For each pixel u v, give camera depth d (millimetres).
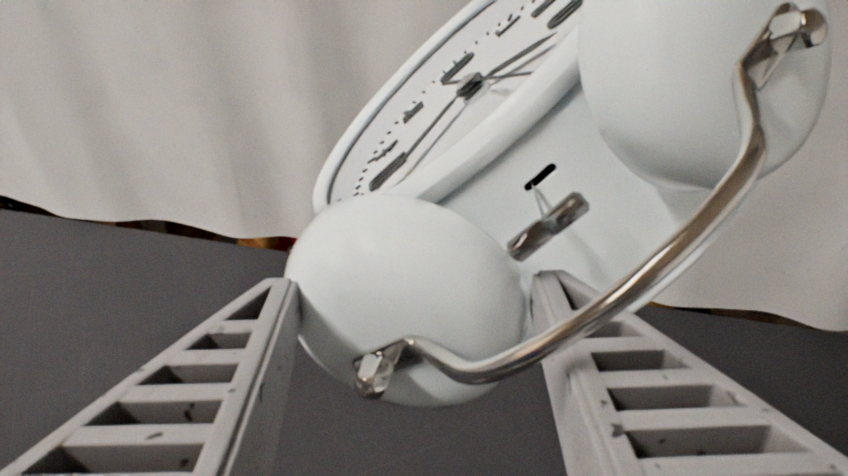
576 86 122
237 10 453
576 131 122
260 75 486
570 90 122
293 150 525
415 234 108
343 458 453
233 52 476
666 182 109
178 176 569
